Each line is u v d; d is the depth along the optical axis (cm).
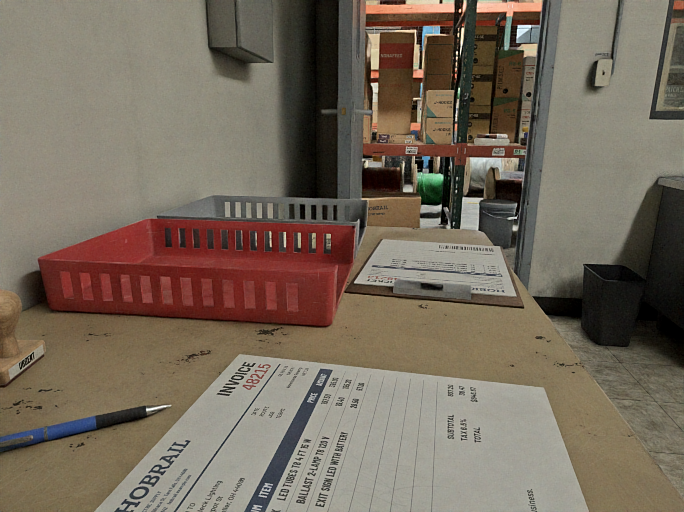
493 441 34.5
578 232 244.7
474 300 61.8
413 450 33.4
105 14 71.4
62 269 55.3
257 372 43.6
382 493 29.5
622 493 29.8
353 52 158.0
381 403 39.0
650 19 217.1
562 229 245.2
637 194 236.8
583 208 241.4
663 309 223.7
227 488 29.7
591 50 223.0
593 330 225.1
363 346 49.2
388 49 412.9
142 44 81.7
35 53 58.3
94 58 69.3
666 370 199.7
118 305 55.9
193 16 100.6
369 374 43.6
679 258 212.8
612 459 32.9
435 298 62.4
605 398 40.3
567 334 233.4
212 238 82.2
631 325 216.5
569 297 253.8
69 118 64.7
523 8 725.6
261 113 151.3
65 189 64.5
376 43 763.3
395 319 56.2
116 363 45.1
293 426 35.8
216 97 114.7
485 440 34.6
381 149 381.6
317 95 242.3
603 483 30.7
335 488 29.8
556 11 219.9
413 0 743.0
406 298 63.1
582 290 252.0
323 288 52.2
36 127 58.9
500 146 370.7
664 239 225.4
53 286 56.1
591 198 239.7
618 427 36.4
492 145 376.0
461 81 362.4
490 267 75.9
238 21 106.3
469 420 36.9
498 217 384.7
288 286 65.9
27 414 37.1
